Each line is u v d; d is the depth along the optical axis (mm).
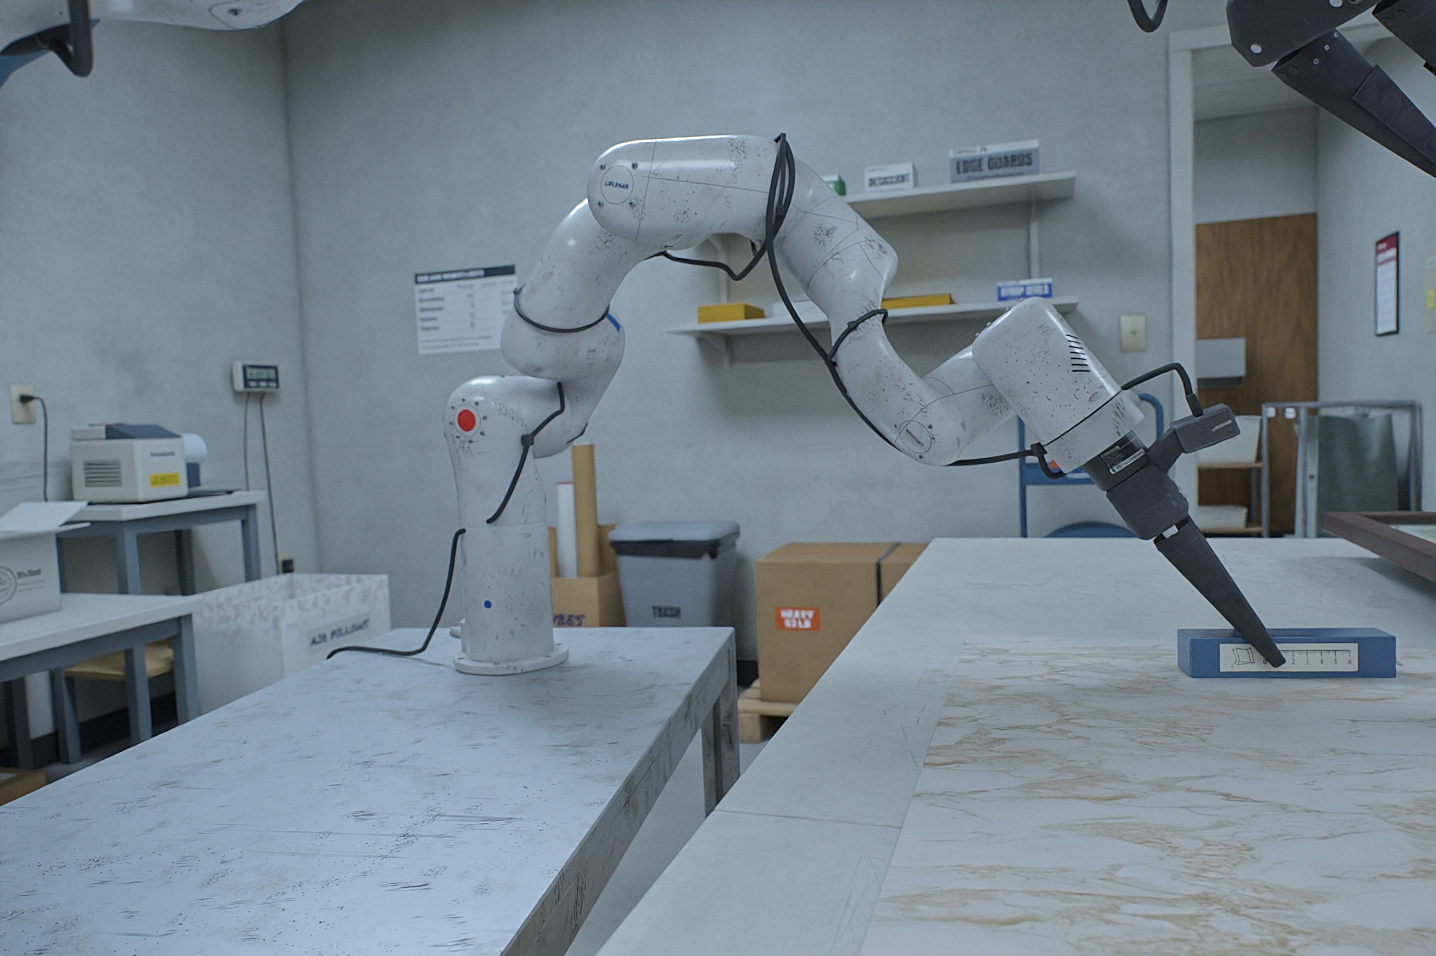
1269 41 519
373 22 3909
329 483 4142
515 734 830
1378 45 4968
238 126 3823
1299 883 442
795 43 3380
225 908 547
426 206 3893
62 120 3136
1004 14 3159
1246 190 6244
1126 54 3055
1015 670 811
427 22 3831
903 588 1201
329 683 1022
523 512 1042
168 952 503
